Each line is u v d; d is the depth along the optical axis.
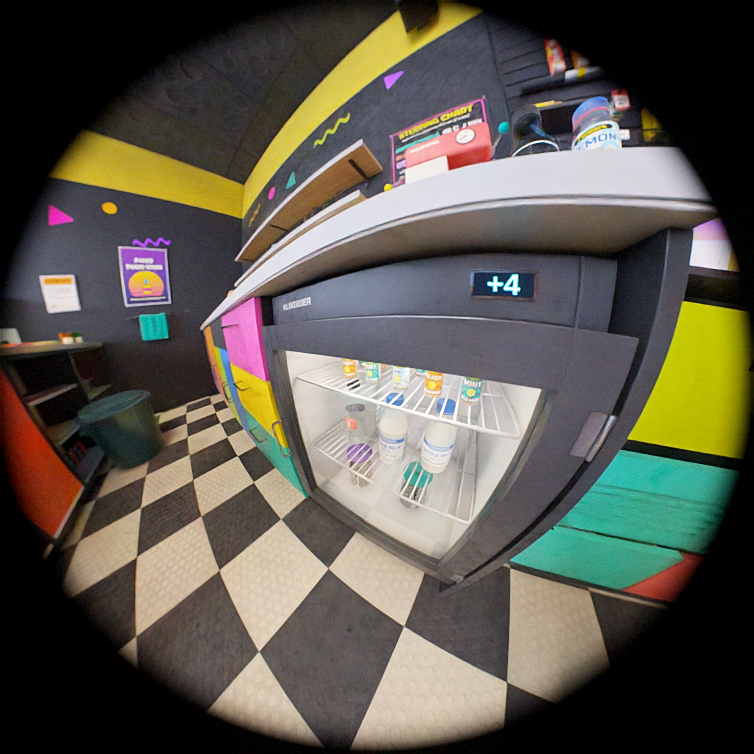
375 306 0.209
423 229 0.114
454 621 0.206
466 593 0.268
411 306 0.183
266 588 0.274
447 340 0.139
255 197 1.206
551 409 0.100
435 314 0.171
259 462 0.812
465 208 0.081
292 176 0.850
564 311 0.098
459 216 0.089
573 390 0.087
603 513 0.122
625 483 0.103
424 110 0.333
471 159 0.236
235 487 0.620
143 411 0.604
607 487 0.123
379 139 0.483
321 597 0.280
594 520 0.130
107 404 0.415
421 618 0.227
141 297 0.863
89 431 0.325
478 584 0.283
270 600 0.246
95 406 0.372
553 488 0.104
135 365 0.916
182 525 0.367
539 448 0.110
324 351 0.234
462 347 0.133
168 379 1.216
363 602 0.275
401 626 0.213
